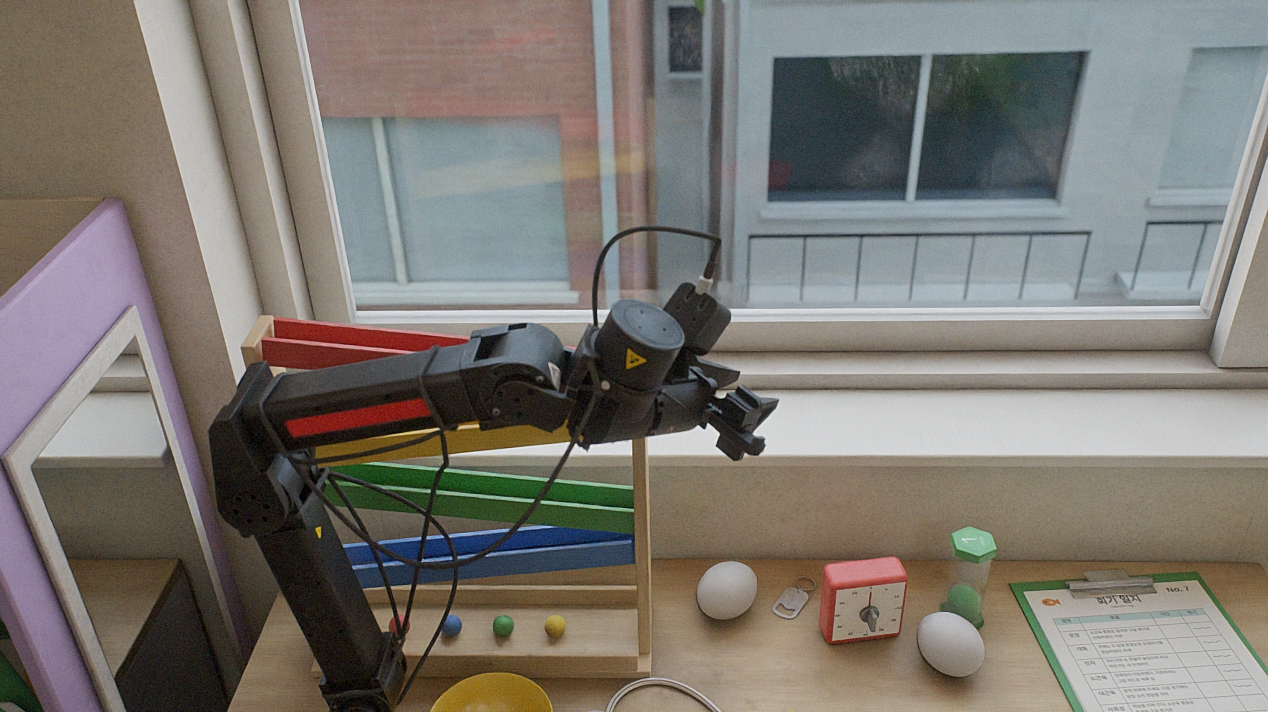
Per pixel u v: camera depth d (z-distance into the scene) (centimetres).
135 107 112.0
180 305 124.2
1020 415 136.0
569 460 131.7
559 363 88.2
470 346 88.2
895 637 128.5
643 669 123.7
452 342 109.5
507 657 122.9
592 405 84.6
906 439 132.4
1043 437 132.2
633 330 83.5
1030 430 133.4
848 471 133.8
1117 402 137.9
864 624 126.1
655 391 86.3
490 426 88.1
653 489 136.2
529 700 117.6
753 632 129.6
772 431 134.4
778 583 136.2
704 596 128.5
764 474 134.4
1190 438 131.4
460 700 117.6
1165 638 127.1
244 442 88.7
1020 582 135.1
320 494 88.3
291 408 88.4
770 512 137.6
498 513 116.3
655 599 134.4
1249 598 132.7
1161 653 125.3
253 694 123.8
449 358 88.2
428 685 124.2
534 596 131.9
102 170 115.8
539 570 120.4
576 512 115.9
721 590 127.7
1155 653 125.3
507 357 85.1
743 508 137.4
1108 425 133.9
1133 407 136.9
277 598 136.2
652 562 139.9
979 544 123.8
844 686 122.6
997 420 135.2
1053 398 138.9
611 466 134.5
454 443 111.6
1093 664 124.1
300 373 91.9
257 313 136.4
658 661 126.2
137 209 118.0
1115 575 134.6
